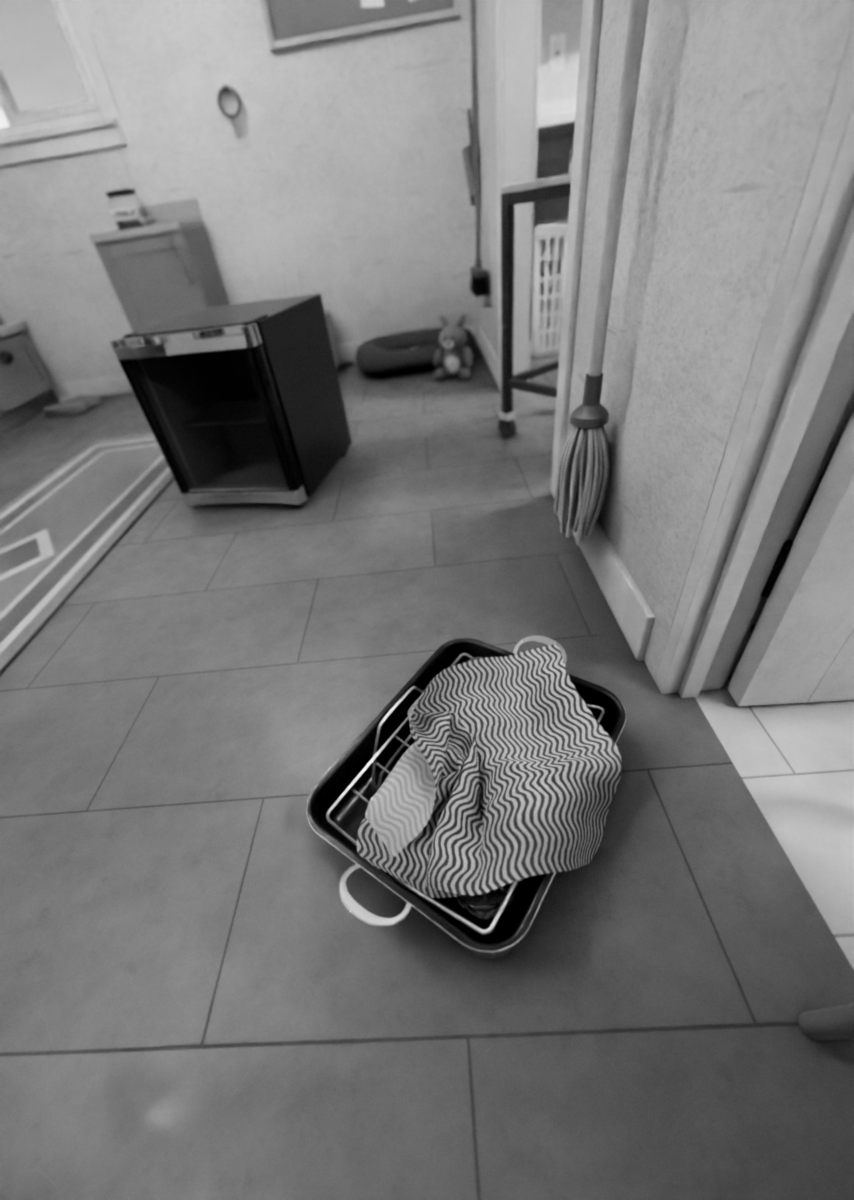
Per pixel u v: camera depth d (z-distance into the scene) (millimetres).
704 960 542
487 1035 515
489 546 1241
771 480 559
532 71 1566
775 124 450
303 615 1113
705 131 555
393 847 654
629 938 566
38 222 2591
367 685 922
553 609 1025
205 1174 463
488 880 556
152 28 2160
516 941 509
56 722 946
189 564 1354
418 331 2831
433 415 2077
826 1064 469
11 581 1389
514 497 1426
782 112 440
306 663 989
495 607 1053
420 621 1047
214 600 1203
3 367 2716
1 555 1526
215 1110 496
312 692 925
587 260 975
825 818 641
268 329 1291
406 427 2002
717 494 602
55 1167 478
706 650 740
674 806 677
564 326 1123
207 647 1066
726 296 546
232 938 616
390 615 1075
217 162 2447
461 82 2278
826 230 420
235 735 868
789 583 635
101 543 1506
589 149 901
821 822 638
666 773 716
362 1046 521
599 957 555
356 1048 520
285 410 1396
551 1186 432
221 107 2294
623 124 649
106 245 2375
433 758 676
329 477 1702
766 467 549
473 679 799
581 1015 519
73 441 2433
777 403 515
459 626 1020
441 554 1239
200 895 662
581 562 1141
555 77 2272
